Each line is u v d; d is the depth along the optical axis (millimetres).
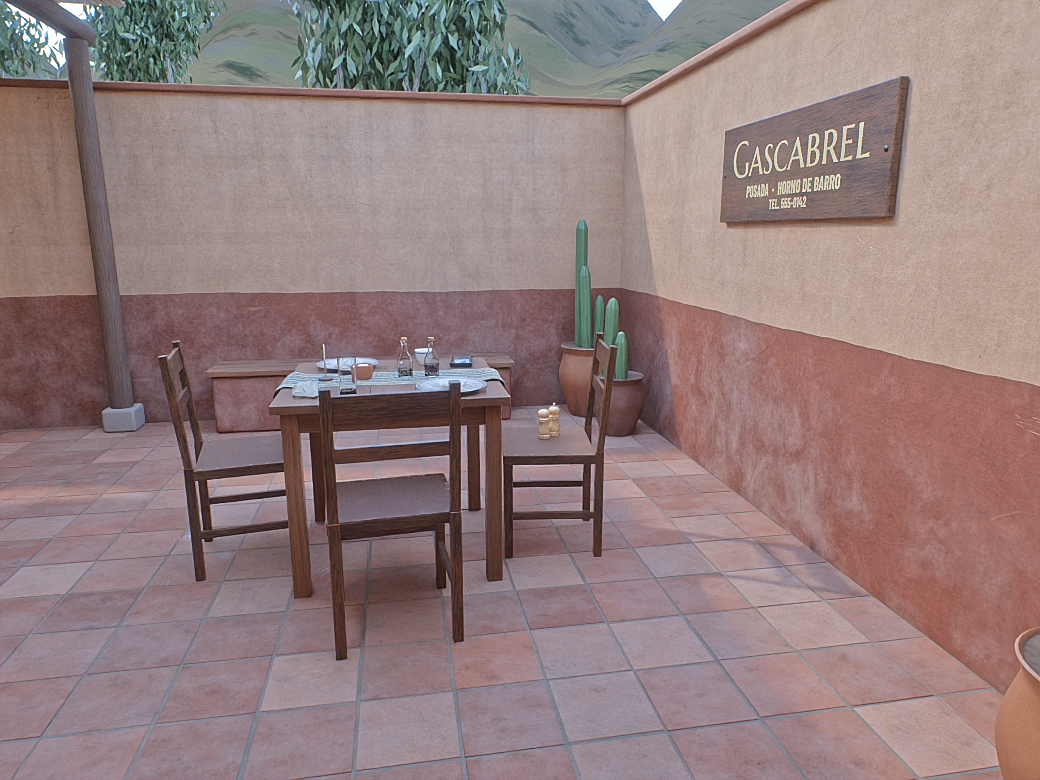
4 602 2600
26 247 4686
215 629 2421
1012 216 1983
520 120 5077
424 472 4018
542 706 2025
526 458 2847
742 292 3546
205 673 2178
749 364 3503
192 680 2144
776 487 3296
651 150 4706
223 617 2501
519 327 5402
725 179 3600
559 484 3293
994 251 2047
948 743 1878
